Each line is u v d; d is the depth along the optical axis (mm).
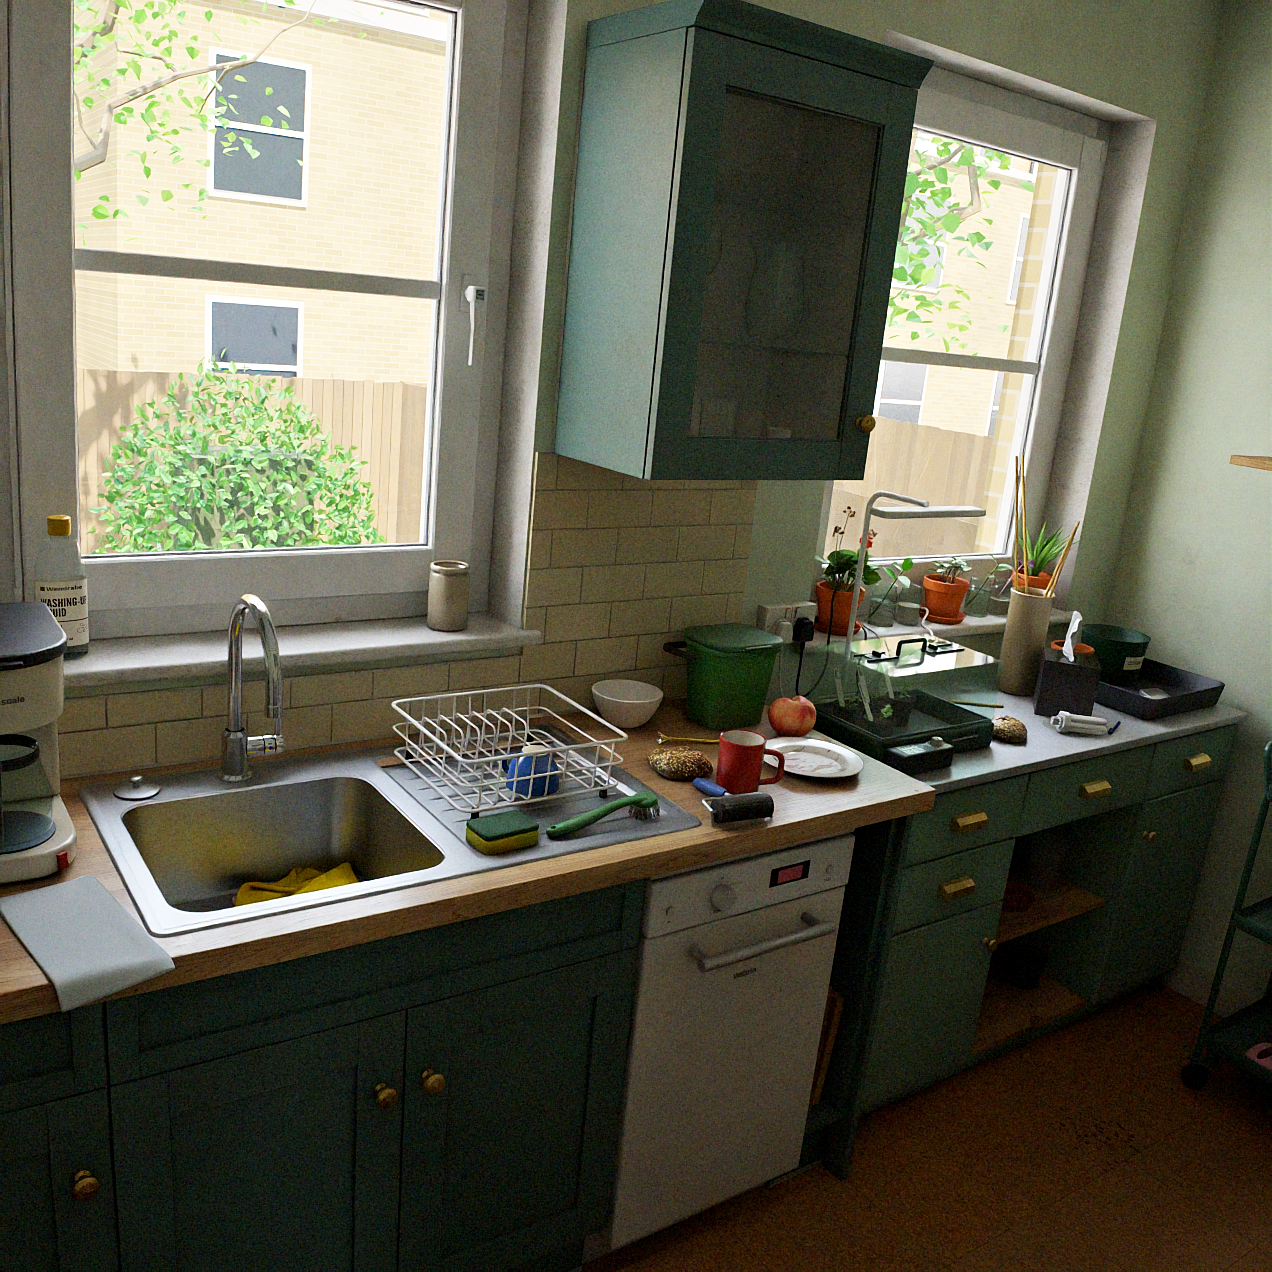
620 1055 1910
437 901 1569
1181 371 3121
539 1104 1847
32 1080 1352
